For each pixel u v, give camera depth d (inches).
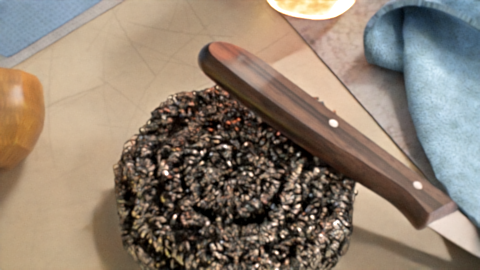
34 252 18.91
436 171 19.41
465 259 18.80
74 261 18.80
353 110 20.72
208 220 17.80
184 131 18.90
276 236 17.66
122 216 18.62
